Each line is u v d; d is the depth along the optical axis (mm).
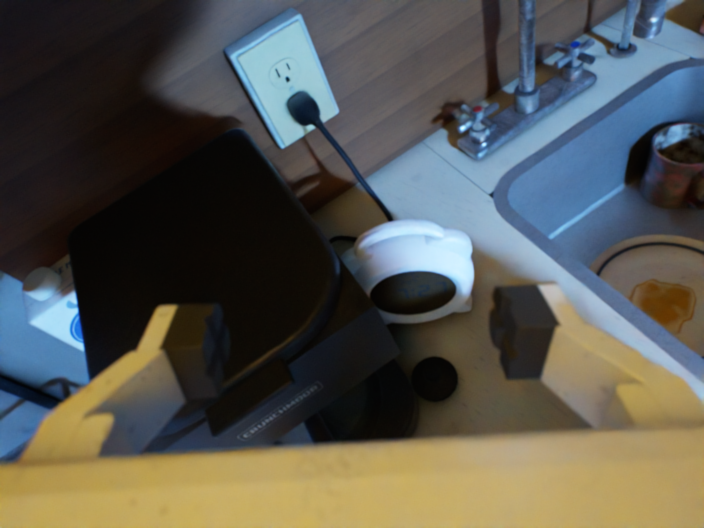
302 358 253
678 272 621
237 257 285
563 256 503
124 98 443
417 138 668
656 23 394
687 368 407
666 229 665
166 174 359
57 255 512
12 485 67
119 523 62
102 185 487
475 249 544
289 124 517
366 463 67
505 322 112
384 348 293
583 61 595
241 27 454
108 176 484
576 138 593
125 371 95
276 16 461
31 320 439
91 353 277
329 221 643
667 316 593
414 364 487
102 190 490
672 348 419
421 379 462
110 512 63
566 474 64
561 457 66
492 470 65
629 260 647
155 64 438
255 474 67
